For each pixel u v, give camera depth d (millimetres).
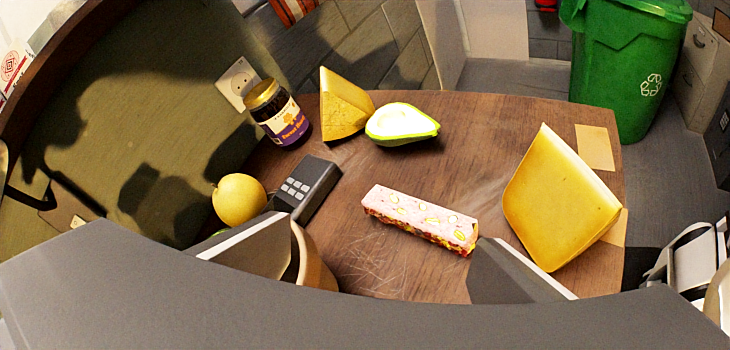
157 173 343
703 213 535
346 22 689
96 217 233
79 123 207
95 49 198
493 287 62
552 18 1228
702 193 576
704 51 413
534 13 1276
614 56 697
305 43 586
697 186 613
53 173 174
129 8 212
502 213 245
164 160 351
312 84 638
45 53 81
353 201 328
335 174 349
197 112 389
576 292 169
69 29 99
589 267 175
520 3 1304
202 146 410
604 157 222
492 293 62
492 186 266
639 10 441
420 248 259
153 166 335
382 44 859
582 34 821
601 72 820
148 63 288
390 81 945
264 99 363
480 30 1651
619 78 743
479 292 71
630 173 897
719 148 485
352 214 317
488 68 1748
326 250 300
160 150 342
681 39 395
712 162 563
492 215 248
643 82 653
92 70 205
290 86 555
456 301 214
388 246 274
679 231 605
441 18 1383
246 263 57
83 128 215
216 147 436
